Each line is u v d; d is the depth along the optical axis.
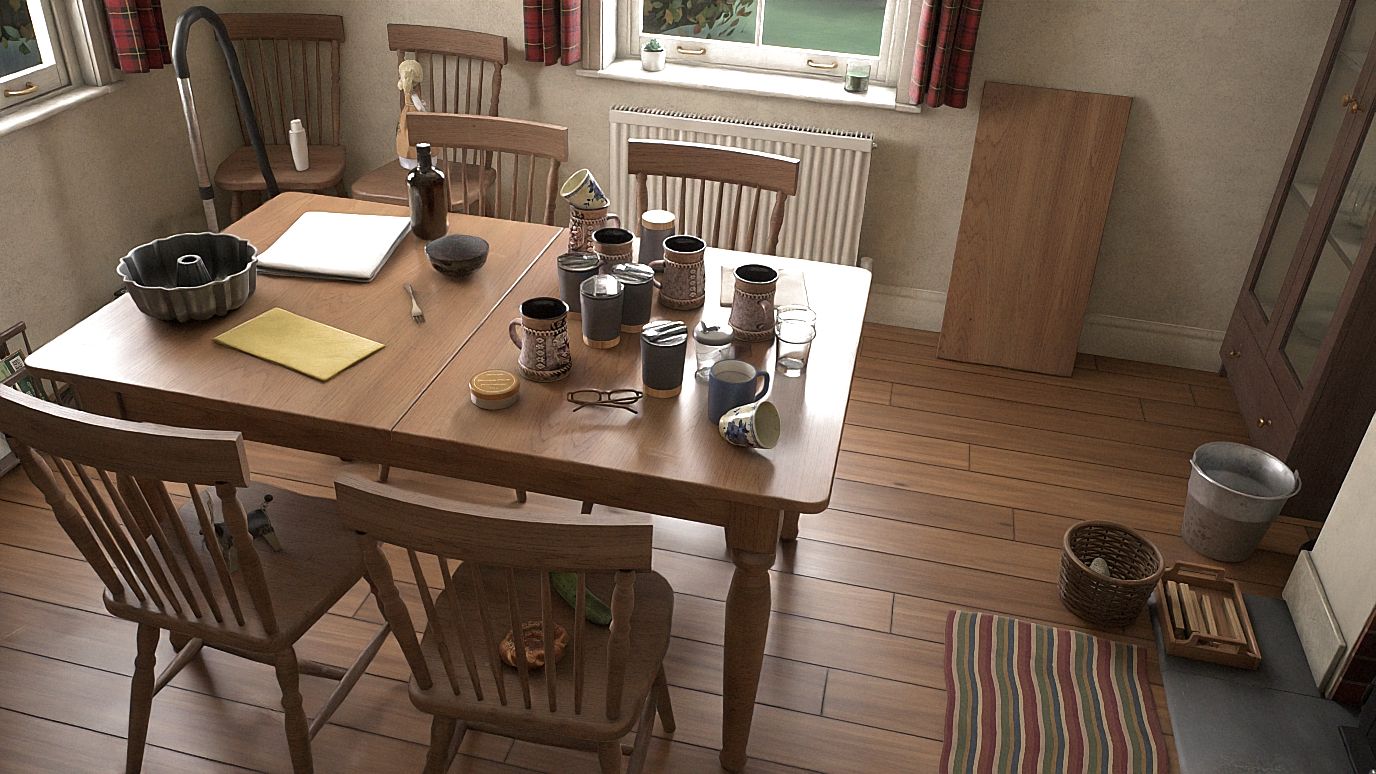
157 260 2.177
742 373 1.878
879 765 2.176
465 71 3.730
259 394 1.881
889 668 2.406
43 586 2.507
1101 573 2.624
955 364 3.611
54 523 2.702
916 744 2.226
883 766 2.174
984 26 3.269
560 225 3.953
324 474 2.930
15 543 2.630
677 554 2.710
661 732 2.224
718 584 2.621
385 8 3.678
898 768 2.171
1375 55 2.700
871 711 2.297
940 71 3.207
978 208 3.451
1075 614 2.585
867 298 2.317
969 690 2.351
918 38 3.232
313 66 3.852
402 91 3.718
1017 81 3.328
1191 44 3.161
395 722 2.214
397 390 1.913
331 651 2.375
